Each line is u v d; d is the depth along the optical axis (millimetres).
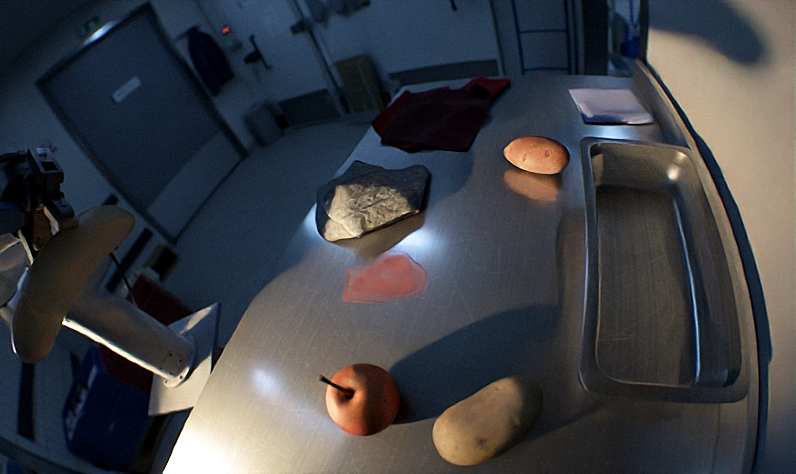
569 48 1515
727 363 129
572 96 509
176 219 2714
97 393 879
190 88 2601
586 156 312
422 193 441
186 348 450
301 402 301
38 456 373
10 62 663
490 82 622
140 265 2308
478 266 346
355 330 345
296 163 2721
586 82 535
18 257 211
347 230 409
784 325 89
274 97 3054
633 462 151
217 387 346
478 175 449
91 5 1226
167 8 1994
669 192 295
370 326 342
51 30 951
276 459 259
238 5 2133
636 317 232
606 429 183
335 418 230
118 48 1719
